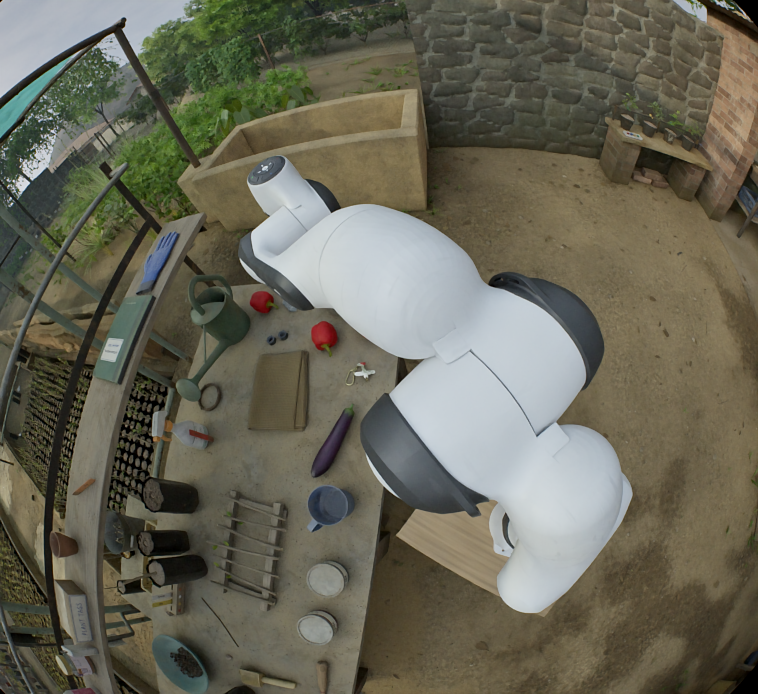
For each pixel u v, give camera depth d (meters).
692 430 1.139
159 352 1.977
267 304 1.055
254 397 0.916
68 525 0.448
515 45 1.489
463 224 2.135
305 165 1.982
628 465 1.212
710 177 1.440
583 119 1.900
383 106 2.200
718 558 0.674
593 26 1.016
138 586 1.013
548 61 1.521
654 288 1.577
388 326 0.199
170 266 0.723
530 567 0.276
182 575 0.612
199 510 0.818
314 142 1.864
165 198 2.511
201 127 3.528
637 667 0.543
